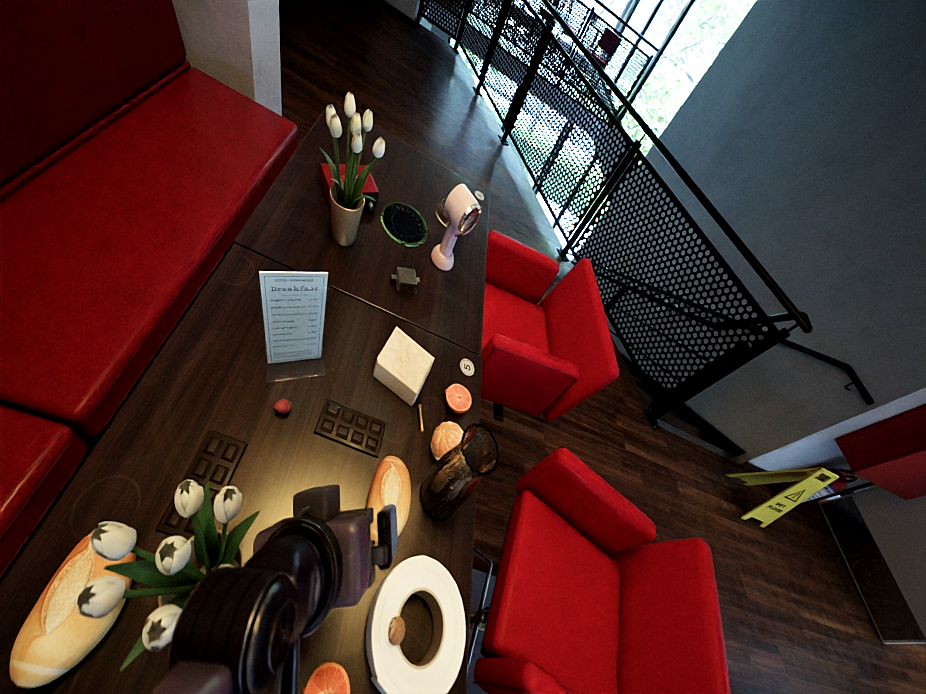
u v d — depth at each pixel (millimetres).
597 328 1137
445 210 865
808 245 2931
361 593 269
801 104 3289
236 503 307
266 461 562
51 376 766
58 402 751
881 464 2335
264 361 637
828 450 2701
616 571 971
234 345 628
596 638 856
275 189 848
